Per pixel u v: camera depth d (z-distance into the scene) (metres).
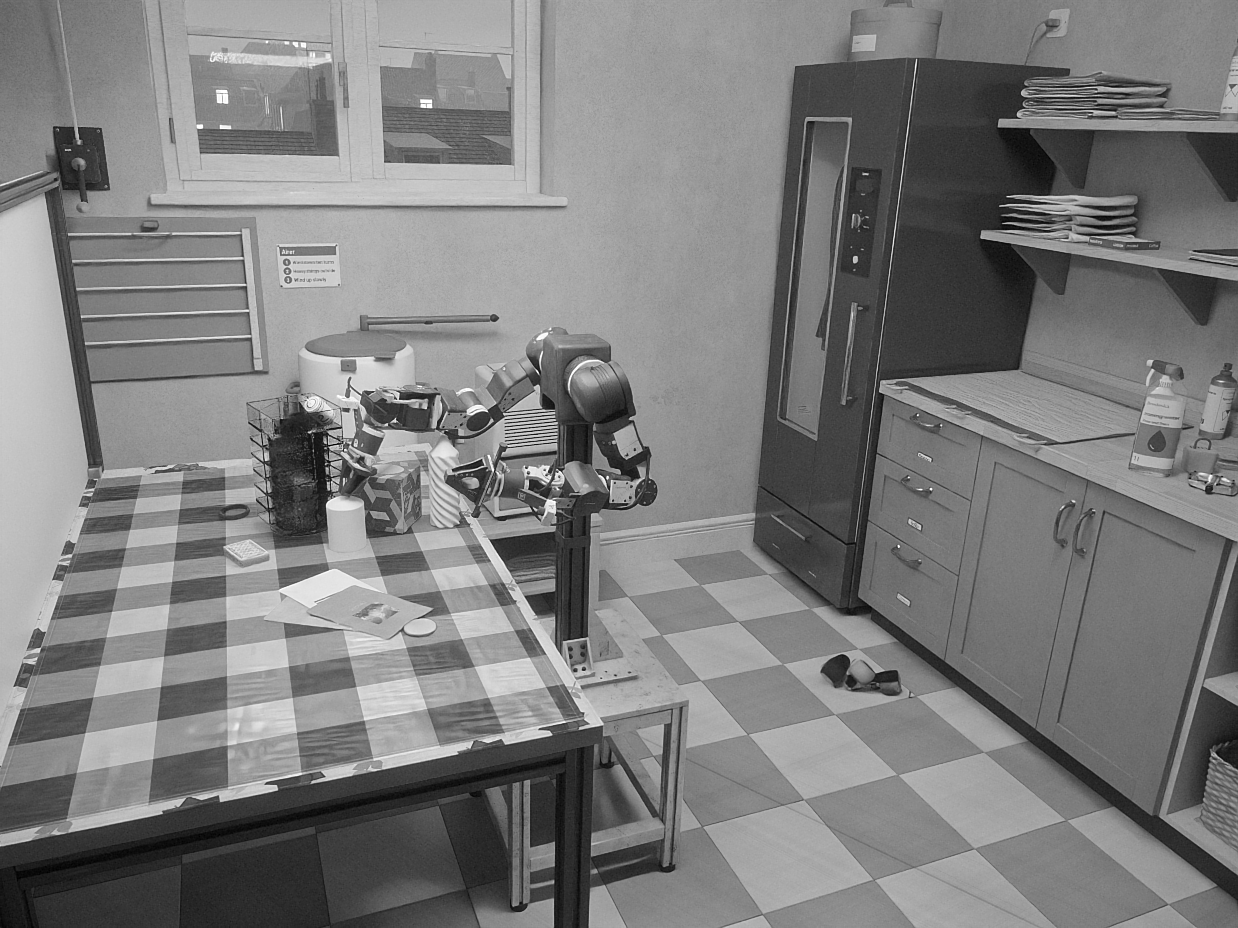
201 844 1.277
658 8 3.167
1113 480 2.329
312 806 1.320
